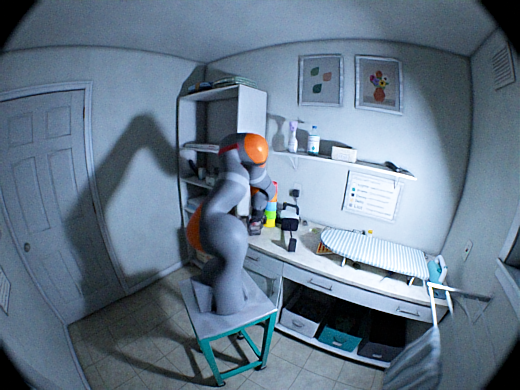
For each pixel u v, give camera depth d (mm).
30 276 691
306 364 1102
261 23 958
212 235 647
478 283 420
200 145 1632
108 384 643
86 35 622
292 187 1620
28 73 445
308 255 1136
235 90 1365
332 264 1044
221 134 1889
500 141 379
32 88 521
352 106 1165
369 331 1067
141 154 1533
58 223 956
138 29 814
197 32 1047
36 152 712
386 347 887
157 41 1075
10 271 418
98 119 1098
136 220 1624
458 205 848
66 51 631
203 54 1514
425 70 760
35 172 739
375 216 1253
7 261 419
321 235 1154
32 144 667
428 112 854
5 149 469
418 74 804
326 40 1086
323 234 1165
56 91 713
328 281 991
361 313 1388
